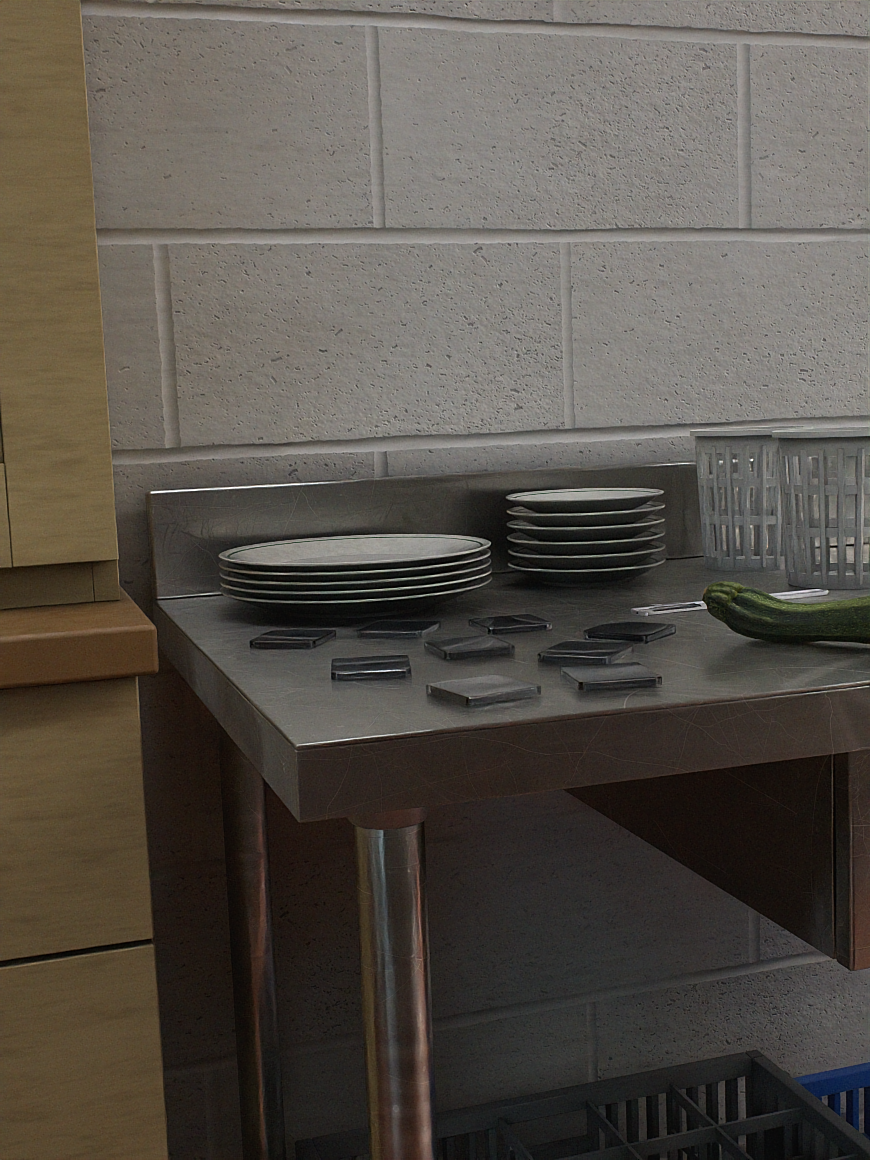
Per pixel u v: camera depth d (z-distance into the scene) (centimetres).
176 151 129.3
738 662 88.5
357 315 136.0
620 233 143.5
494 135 138.4
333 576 108.9
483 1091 148.7
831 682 81.7
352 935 142.4
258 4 130.2
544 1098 140.2
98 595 98.6
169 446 131.8
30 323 93.5
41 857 88.4
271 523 131.8
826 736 81.4
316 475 136.4
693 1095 145.5
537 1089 150.7
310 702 81.6
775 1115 137.3
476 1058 148.1
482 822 145.5
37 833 88.2
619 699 79.2
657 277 145.3
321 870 140.7
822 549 118.8
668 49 143.1
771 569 132.9
